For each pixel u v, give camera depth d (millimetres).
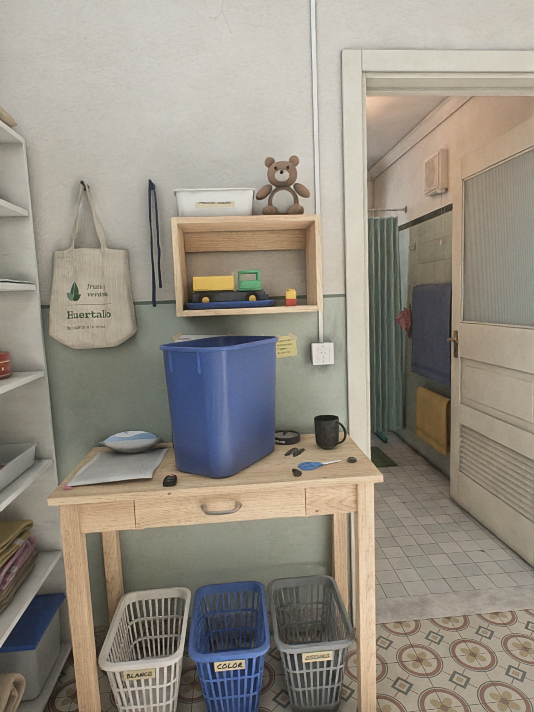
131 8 1541
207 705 1498
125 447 1549
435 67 1632
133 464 1488
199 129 1603
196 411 1335
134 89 1570
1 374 1438
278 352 1717
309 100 1624
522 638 1774
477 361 2612
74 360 1657
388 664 1674
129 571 1766
